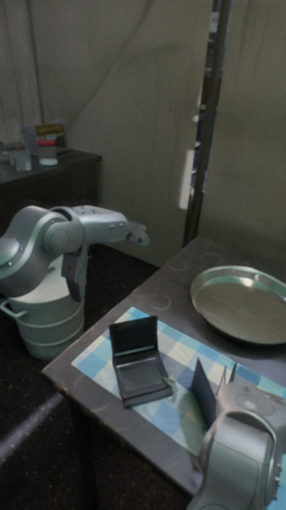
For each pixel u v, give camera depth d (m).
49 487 1.009
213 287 0.835
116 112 1.769
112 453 1.108
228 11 1.275
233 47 1.299
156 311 0.745
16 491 0.995
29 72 2.013
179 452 0.467
